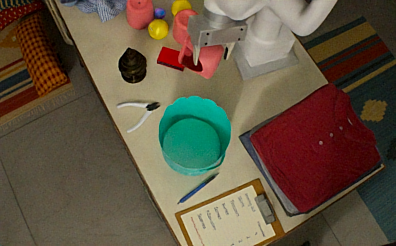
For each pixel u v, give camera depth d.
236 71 1.247
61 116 1.938
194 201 1.100
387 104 2.084
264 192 1.118
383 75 2.146
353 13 2.286
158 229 1.786
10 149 1.861
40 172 1.834
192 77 1.229
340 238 1.823
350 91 2.093
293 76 1.255
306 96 1.234
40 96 1.919
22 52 1.925
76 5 1.279
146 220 1.797
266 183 1.131
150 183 1.109
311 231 1.827
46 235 1.736
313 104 1.120
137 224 1.787
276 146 1.076
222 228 1.075
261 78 1.244
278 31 1.148
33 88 1.974
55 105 1.955
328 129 1.116
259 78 1.244
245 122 1.190
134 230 1.777
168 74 1.227
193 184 1.116
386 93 2.108
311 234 1.822
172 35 1.276
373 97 2.092
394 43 2.237
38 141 1.885
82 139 1.905
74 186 1.825
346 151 1.100
